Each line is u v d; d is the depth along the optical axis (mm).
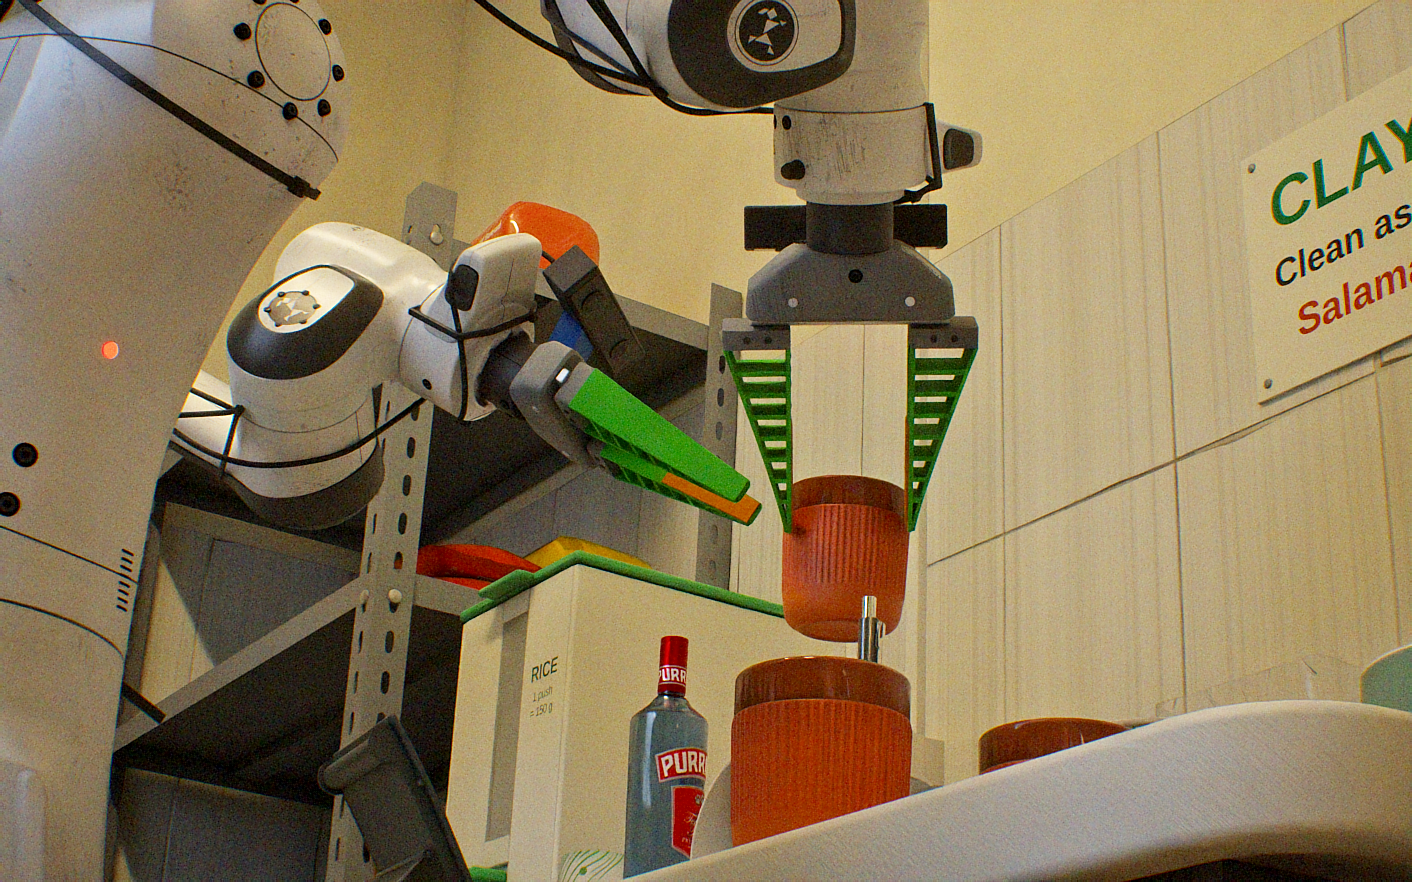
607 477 2383
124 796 2507
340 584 2769
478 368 1398
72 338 686
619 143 2601
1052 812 673
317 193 735
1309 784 610
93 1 698
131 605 709
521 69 2944
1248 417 1543
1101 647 1612
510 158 2887
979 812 704
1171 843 627
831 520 1276
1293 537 1471
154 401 713
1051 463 1724
